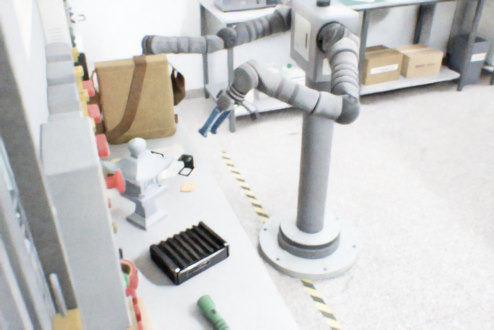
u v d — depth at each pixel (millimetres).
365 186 3111
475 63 4412
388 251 2585
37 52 1105
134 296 1093
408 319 2197
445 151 3485
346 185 3123
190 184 1624
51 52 1383
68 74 1236
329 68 1933
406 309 2247
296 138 3667
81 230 764
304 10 1940
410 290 2347
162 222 1462
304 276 2400
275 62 4439
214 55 4191
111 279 835
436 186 3106
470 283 2384
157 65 1772
